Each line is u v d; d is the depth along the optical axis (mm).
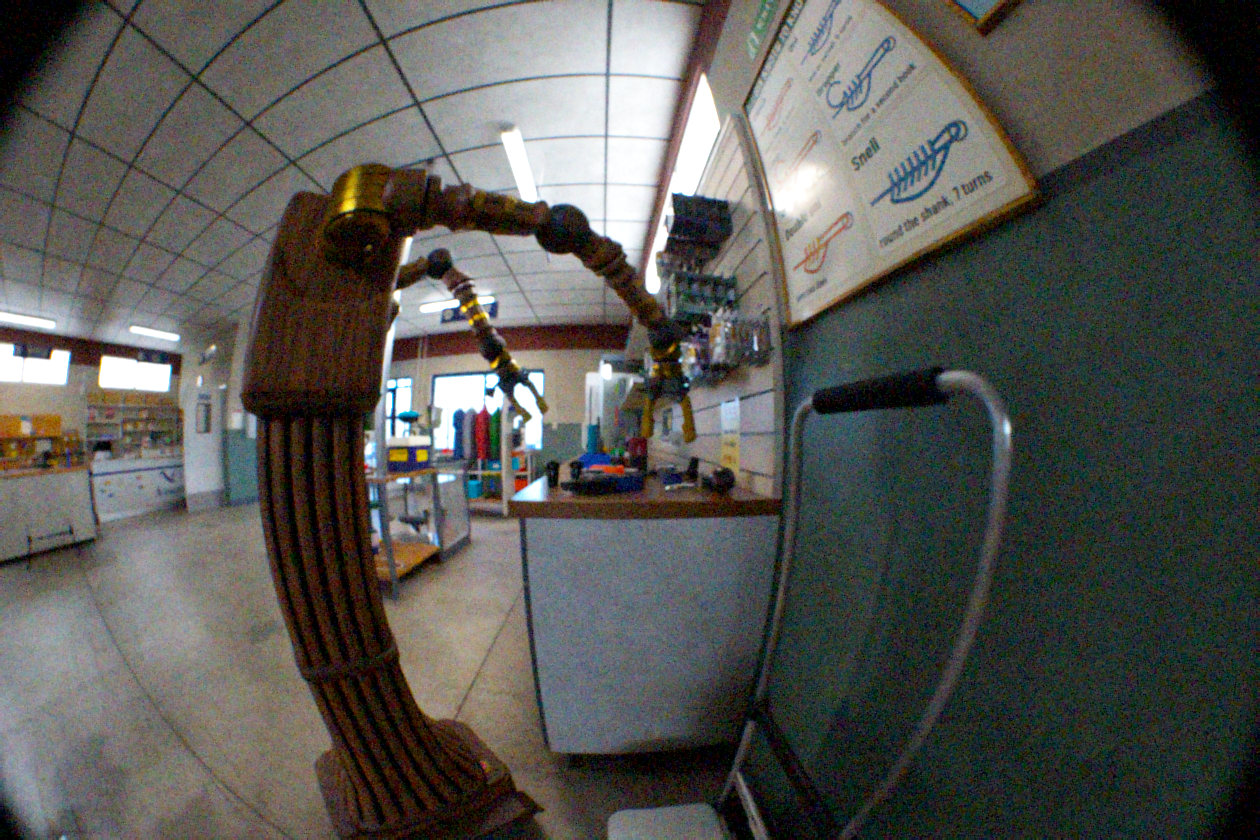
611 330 6398
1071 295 81
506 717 1029
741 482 960
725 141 789
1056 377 124
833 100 293
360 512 442
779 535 772
